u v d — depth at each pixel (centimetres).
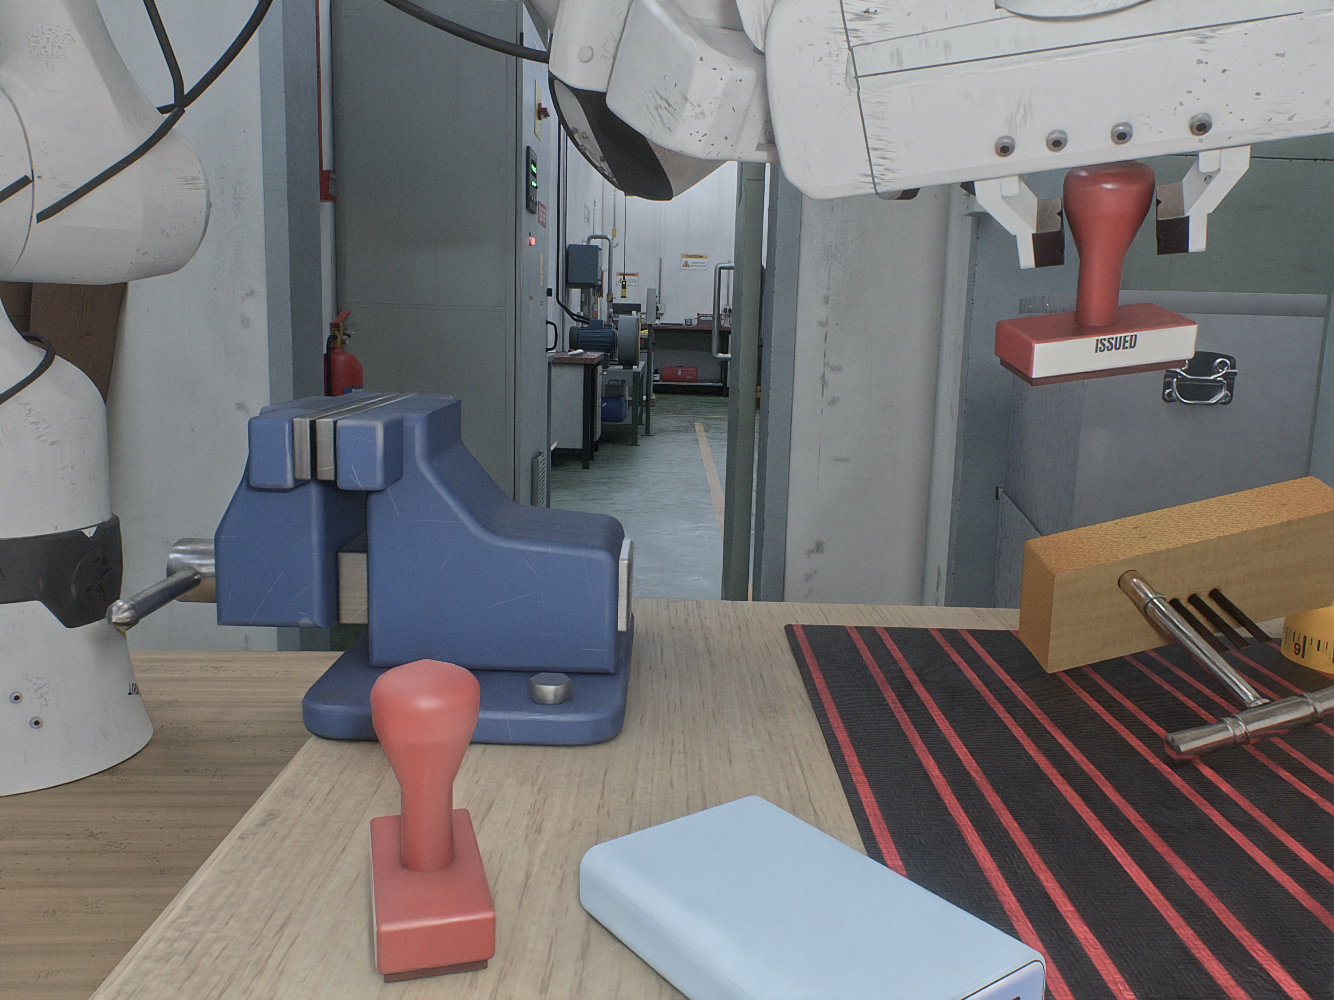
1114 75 30.9
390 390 358.3
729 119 39.1
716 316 337.9
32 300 216.0
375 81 342.5
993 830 36.3
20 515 59.2
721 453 836.6
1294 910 31.8
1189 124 31.4
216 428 230.0
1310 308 126.9
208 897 31.1
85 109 59.7
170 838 55.4
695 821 32.0
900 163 34.8
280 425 41.7
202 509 232.8
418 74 342.1
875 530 232.8
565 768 40.6
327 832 35.1
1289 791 40.0
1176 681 52.1
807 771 40.9
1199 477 131.9
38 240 59.2
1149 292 129.6
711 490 658.2
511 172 346.9
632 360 875.9
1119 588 50.8
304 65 229.4
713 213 1447.0
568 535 47.3
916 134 33.8
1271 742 44.7
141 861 53.0
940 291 224.6
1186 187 35.4
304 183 231.5
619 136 58.1
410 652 46.4
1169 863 34.4
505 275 352.0
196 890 31.5
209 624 237.0
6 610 59.5
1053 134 32.5
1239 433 130.3
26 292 220.9
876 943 25.9
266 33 216.5
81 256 61.8
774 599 234.9
